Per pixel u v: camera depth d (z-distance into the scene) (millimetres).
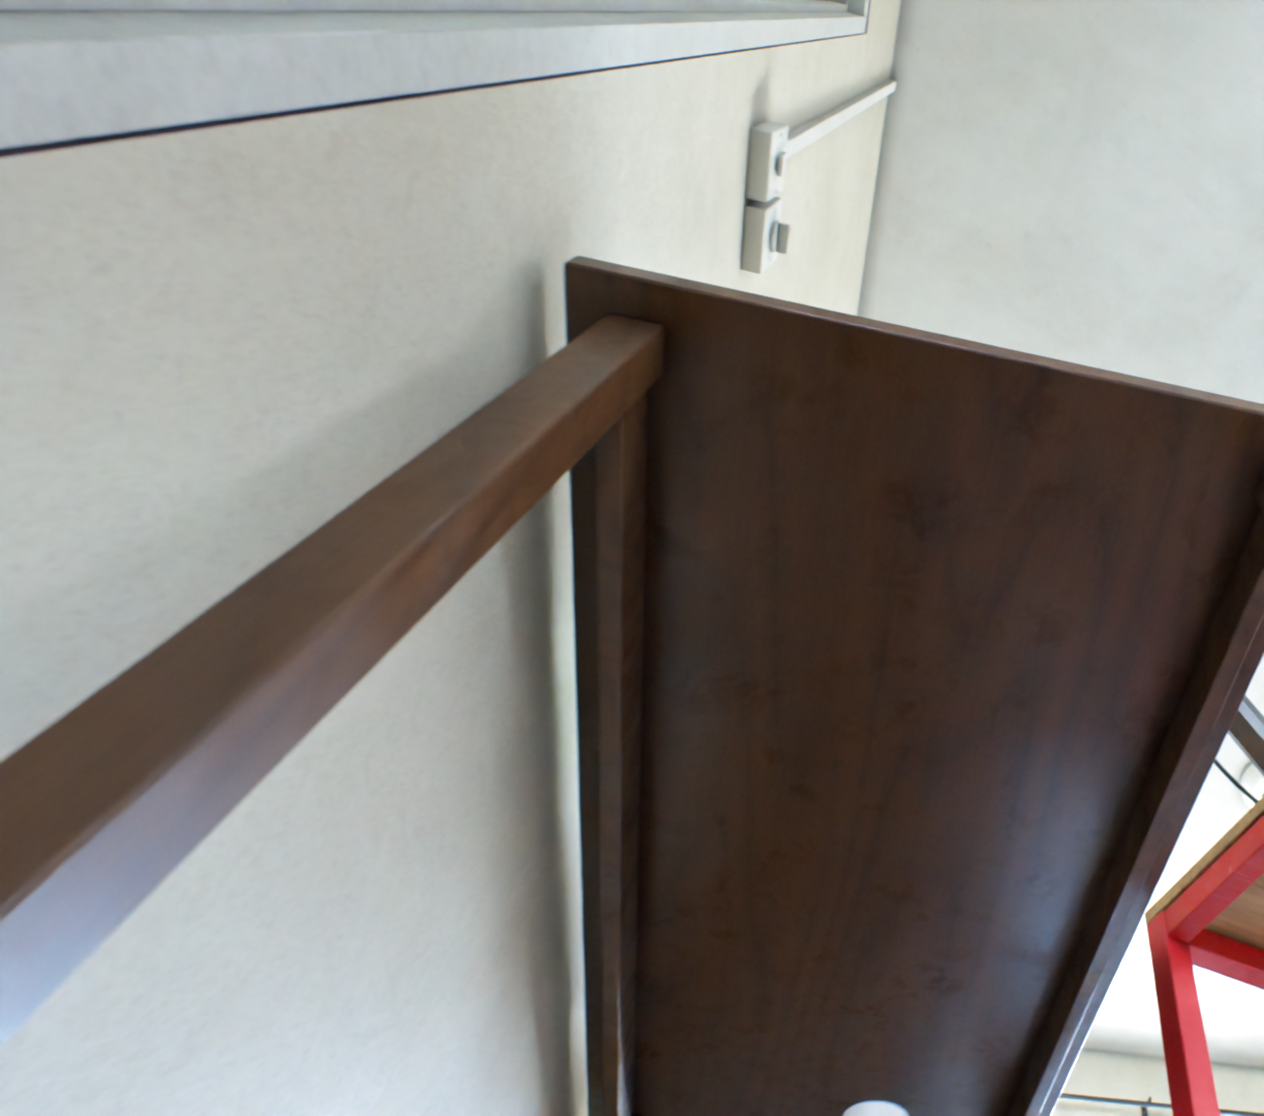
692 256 930
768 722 801
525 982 858
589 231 670
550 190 597
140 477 329
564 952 964
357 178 412
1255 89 2274
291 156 370
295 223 380
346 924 526
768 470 674
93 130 287
